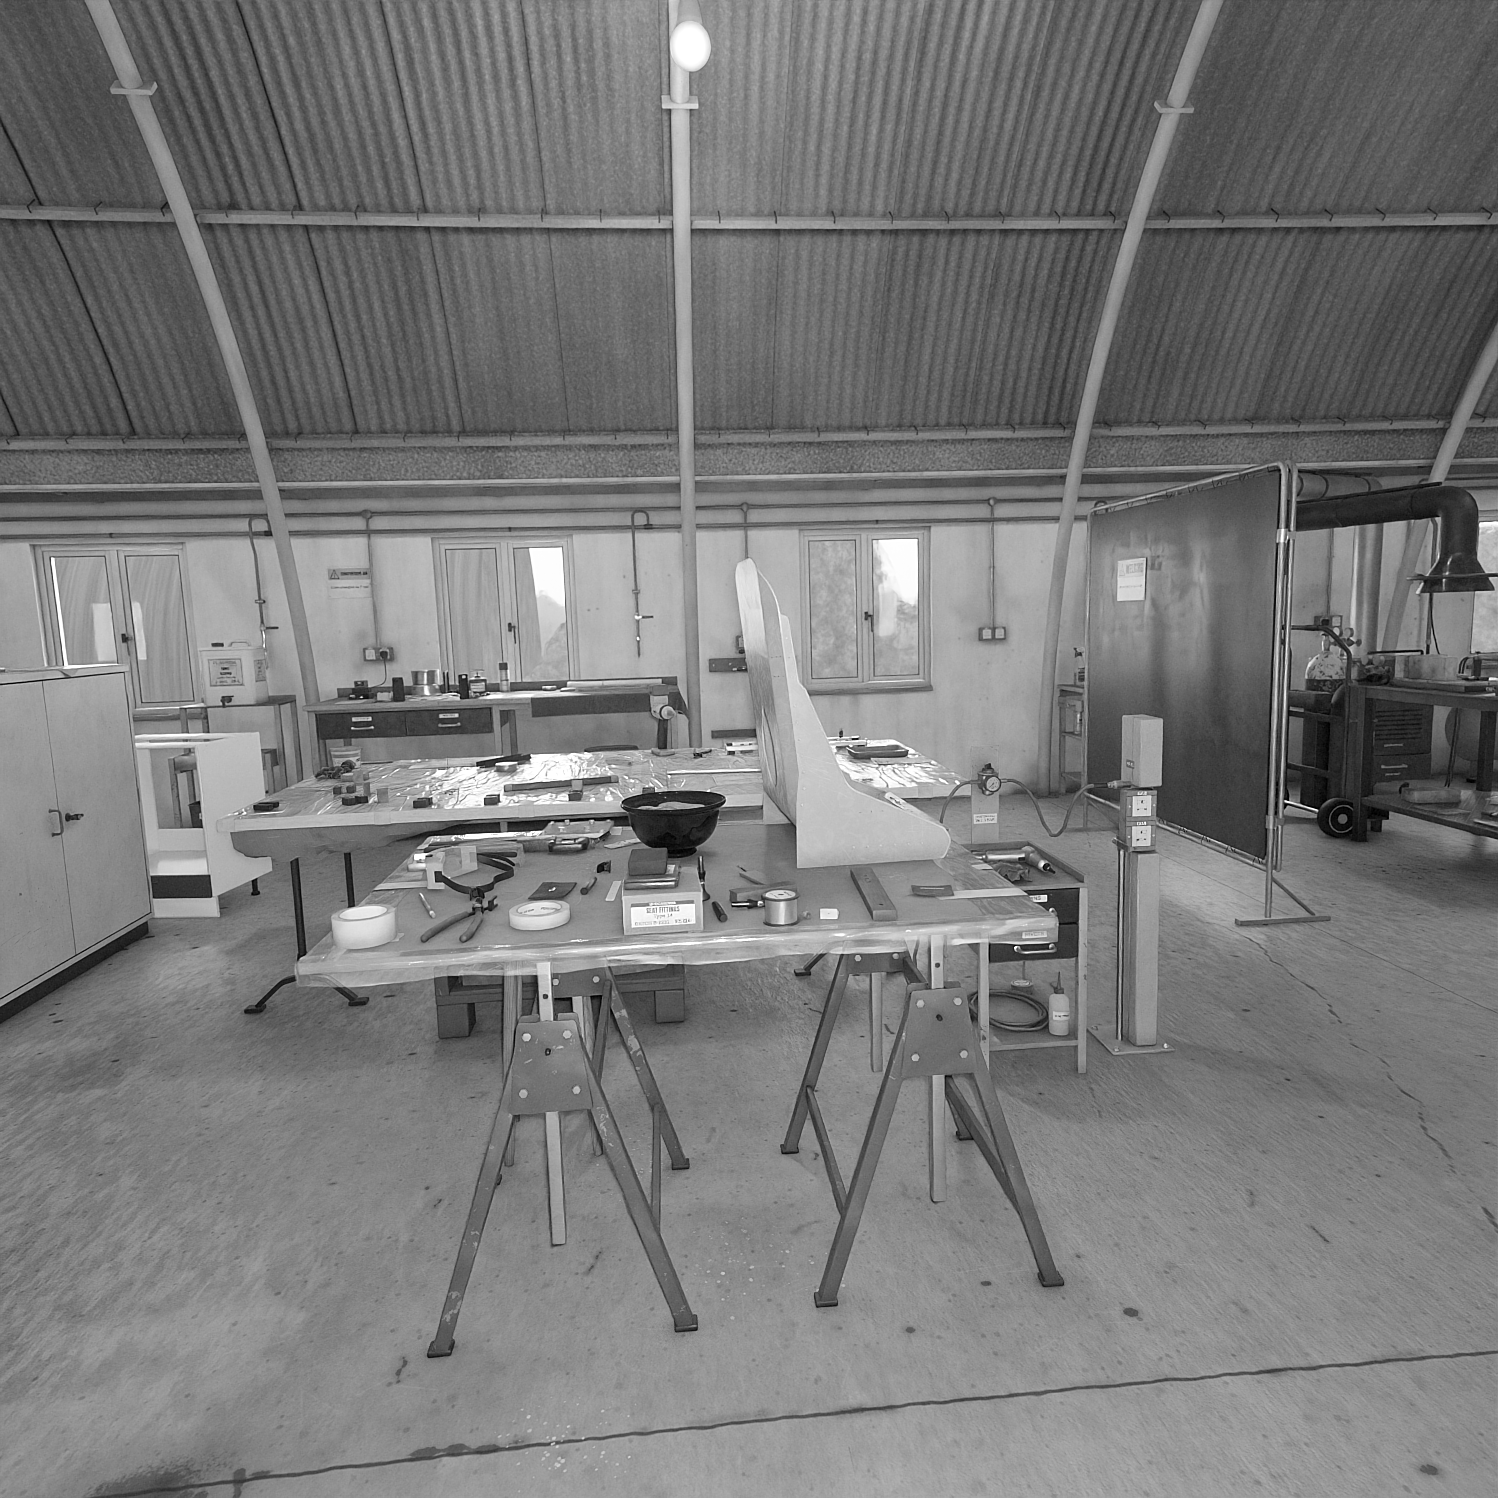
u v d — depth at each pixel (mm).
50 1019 3520
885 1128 1900
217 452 5802
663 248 5362
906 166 5193
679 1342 1855
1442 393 6357
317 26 4502
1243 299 5857
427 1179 2422
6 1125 2775
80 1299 2043
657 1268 1860
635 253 5368
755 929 1701
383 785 3675
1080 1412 1673
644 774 3740
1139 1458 1583
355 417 5788
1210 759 4516
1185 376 6134
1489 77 5131
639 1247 2134
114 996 3718
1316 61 4995
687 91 4695
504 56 4658
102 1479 1614
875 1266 2049
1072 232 5501
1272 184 5429
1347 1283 1969
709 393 5897
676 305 5432
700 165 5098
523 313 5528
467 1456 1624
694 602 6375
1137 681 5170
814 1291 1980
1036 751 7085
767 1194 2311
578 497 6566
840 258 5495
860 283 5579
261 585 6450
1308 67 5006
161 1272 2115
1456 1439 1610
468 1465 1607
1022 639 6972
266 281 5299
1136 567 5114
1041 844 5598
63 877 3832
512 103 4809
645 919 1692
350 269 5296
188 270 5236
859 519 6758
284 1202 2350
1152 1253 2068
